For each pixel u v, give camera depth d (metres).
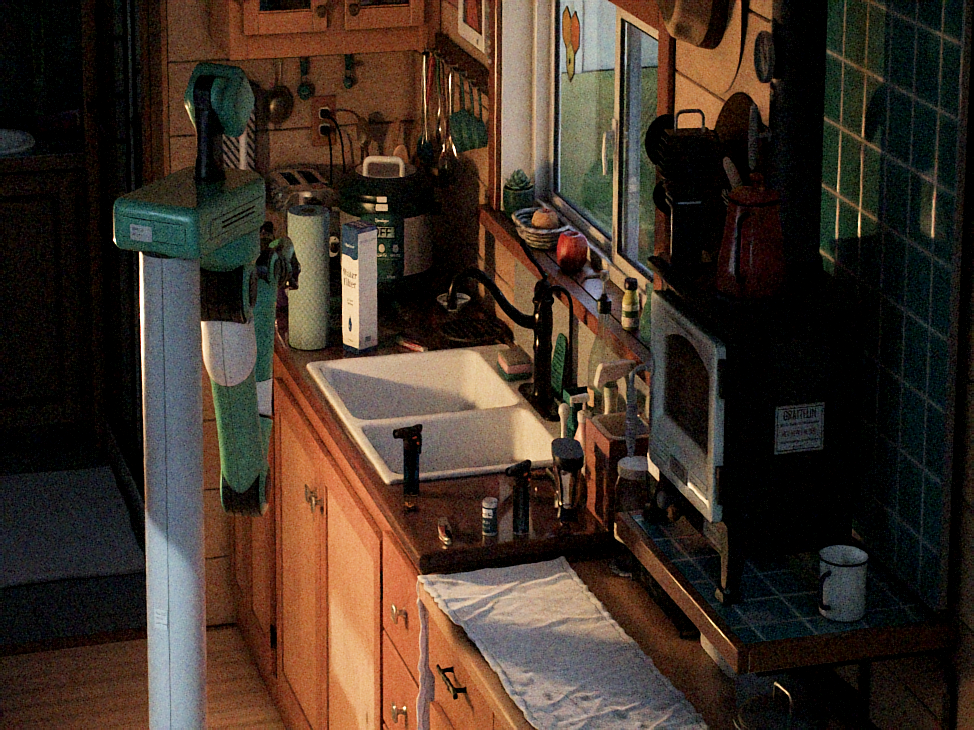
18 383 9.387
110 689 7.687
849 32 4.838
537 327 6.518
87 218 9.318
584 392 6.298
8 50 9.599
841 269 4.925
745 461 4.659
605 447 5.825
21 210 9.275
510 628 5.462
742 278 4.594
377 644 6.249
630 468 5.705
